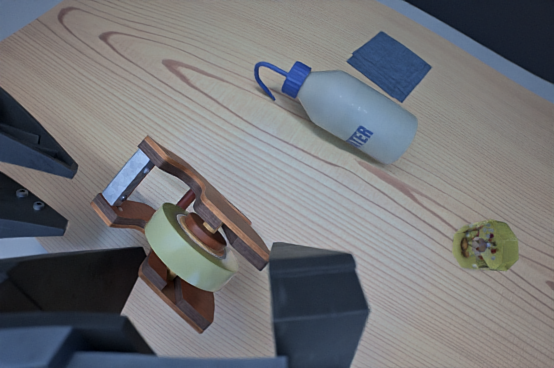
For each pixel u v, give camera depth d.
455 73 0.395
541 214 0.323
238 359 0.051
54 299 0.083
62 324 0.051
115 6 0.429
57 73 0.378
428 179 0.335
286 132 0.349
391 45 0.399
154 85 0.370
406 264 0.301
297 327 0.060
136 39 0.400
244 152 0.339
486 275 0.296
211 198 0.161
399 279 0.295
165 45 0.395
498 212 0.323
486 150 0.352
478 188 0.333
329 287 0.066
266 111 0.358
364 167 0.337
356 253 0.304
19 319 0.052
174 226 0.138
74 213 0.308
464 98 0.380
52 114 0.353
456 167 0.341
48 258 0.082
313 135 0.349
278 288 0.066
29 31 0.407
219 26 0.409
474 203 0.326
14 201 0.133
